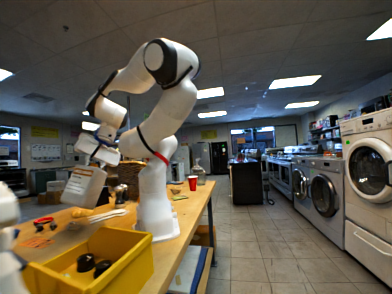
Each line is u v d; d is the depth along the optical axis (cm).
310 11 166.9
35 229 56.2
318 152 284.4
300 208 242.9
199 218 70.7
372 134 102.5
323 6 158.3
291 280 114.8
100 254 39.1
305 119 735.8
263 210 279.2
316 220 189.7
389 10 158.8
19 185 423.6
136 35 200.8
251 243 178.5
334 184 151.8
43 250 42.0
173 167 541.1
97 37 194.6
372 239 102.4
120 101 442.7
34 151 500.3
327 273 114.5
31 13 142.5
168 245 46.0
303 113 732.8
